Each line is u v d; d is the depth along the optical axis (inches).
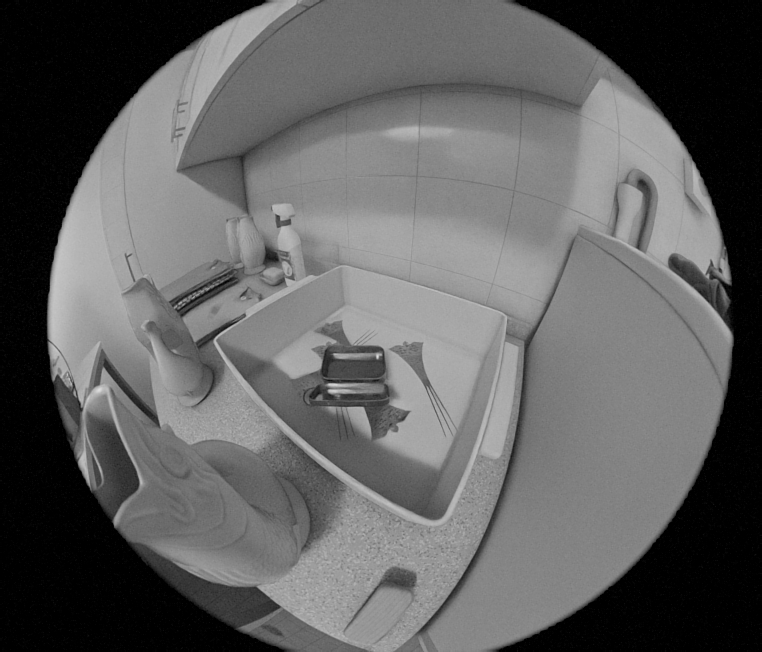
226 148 15.68
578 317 7.42
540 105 5.78
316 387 9.54
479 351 12.49
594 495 2.04
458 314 11.99
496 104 7.49
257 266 25.88
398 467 7.37
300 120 14.66
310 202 21.07
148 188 10.40
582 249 7.98
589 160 6.25
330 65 5.41
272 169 20.99
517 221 12.04
